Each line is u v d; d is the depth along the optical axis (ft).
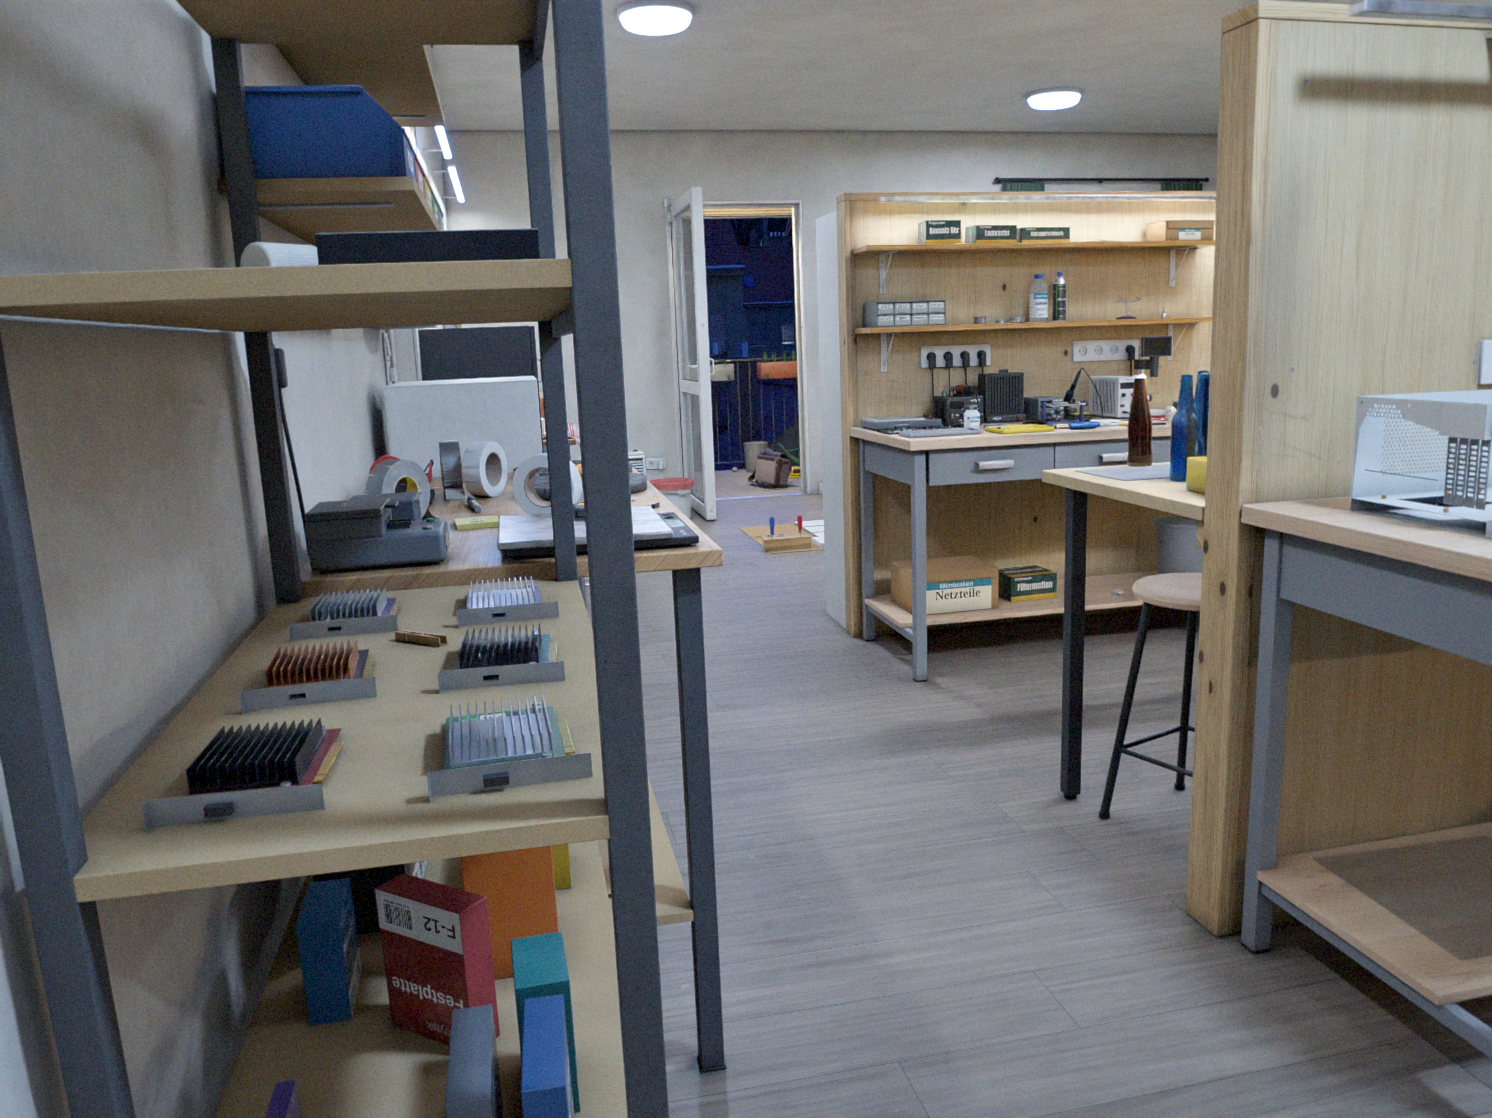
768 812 9.514
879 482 14.658
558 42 2.238
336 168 4.857
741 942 7.457
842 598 15.456
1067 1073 5.991
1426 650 7.223
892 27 18.381
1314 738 7.156
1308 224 6.466
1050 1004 6.622
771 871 8.448
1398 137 6.489
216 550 4.292
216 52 4.471
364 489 8.600
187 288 2.177
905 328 13.670
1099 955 7.123
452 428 9.299
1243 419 6.599
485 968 3.722
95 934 2.425
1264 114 6.265
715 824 9.316
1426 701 7.301
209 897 3.834
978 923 7.579
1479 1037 5.341
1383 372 6.762
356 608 4.531
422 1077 3.598
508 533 5.583
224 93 4.506
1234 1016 6.420
